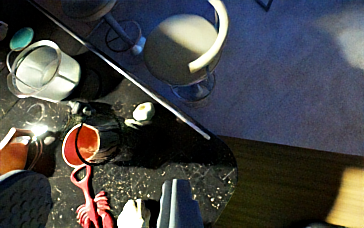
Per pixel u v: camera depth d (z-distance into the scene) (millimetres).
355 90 1212
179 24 799
